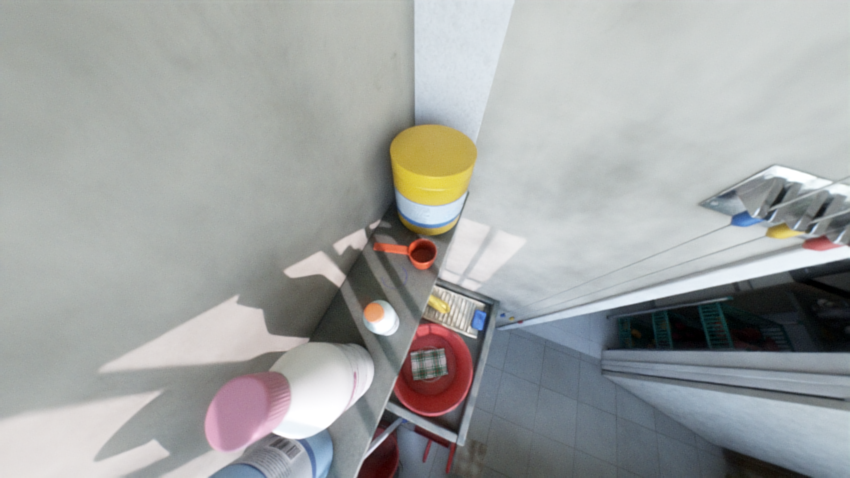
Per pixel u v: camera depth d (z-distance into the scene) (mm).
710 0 147
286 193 168
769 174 214
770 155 204
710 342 891
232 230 134
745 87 175
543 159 336
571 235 454
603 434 1180
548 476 1084
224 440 85
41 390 72
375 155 288
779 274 922
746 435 852
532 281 713
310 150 175
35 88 54
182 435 140
